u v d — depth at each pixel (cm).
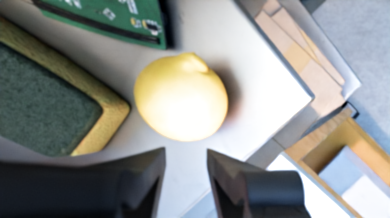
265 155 71.7
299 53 63.0
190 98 21.3
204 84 21.9
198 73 21.7
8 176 7.6
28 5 25.5
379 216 93.5
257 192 10.0
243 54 25.1
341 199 47.2
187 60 21.3
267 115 26.8
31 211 7.6
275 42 62.6
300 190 10.8
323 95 65.7
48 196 7.7
